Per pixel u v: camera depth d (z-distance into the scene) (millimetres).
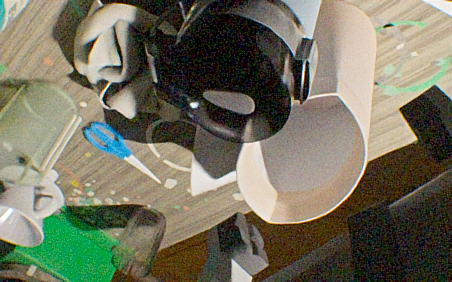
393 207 135
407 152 1786
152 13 574
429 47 514
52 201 783
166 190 813
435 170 1812
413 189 1885
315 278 135
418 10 489
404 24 503
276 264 2543
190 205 826
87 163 817
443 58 518
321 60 424
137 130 726
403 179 1886
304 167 553
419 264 119
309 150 567
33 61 681
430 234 122
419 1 482
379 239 127
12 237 840
